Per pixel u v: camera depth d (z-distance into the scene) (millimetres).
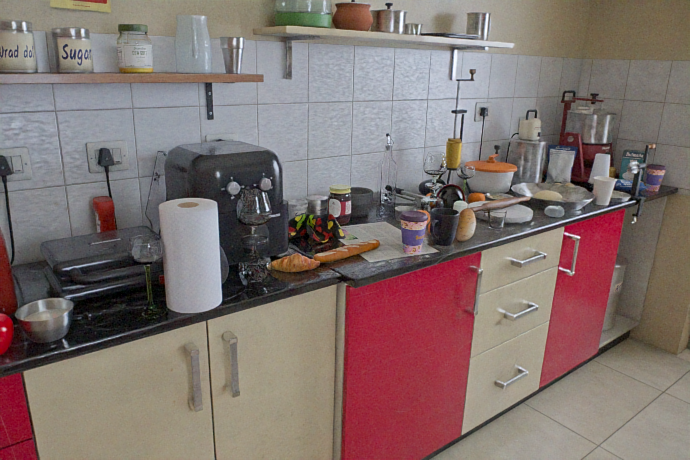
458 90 2073
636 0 2573
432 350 1681
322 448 1553
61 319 1015
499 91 2465
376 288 1449
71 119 1399
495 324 1874
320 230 1662
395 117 2107
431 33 1935
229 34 1611
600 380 2468
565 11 2635
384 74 2017
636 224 2732
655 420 2187
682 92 2476
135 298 1224
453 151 2121
